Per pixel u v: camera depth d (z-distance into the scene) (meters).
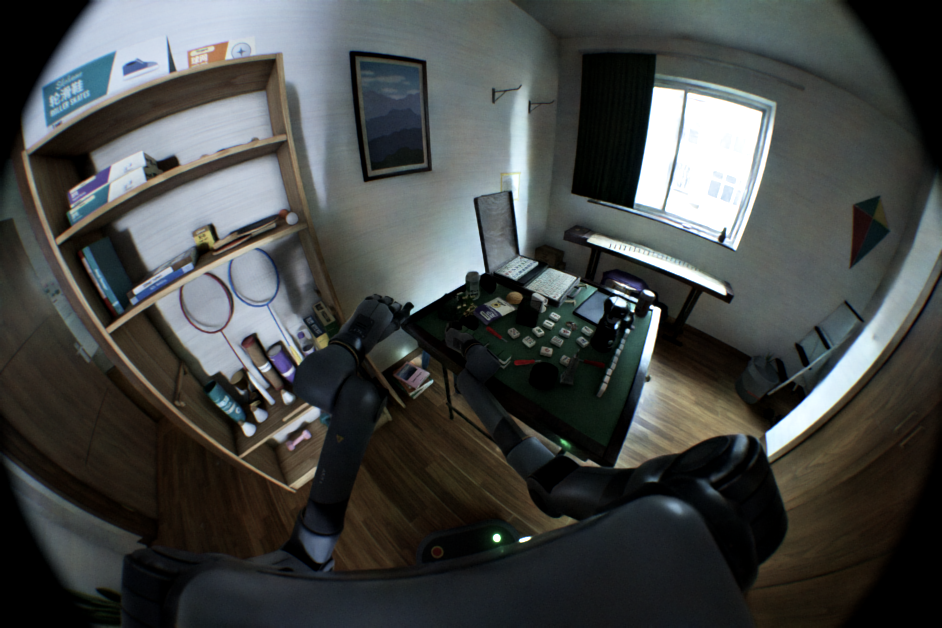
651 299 0.883
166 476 0.740
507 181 1.772
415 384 1.532
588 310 0.997
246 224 0.666
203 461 0.937
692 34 0.646
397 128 0.960
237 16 0.237
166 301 0.496
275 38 0.388
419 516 0.949
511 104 1.408
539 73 1.435
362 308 0.404
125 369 0.379
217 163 0.405
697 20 0.490
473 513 0.967
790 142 0.606
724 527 0.062
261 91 0.471
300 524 0.239
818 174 0.523
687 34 0.674
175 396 0.454
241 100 0.438
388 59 0.730
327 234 0.970
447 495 1.041
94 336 0.255
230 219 0.610
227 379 0.780
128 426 0.649
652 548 0.057
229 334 0.746
